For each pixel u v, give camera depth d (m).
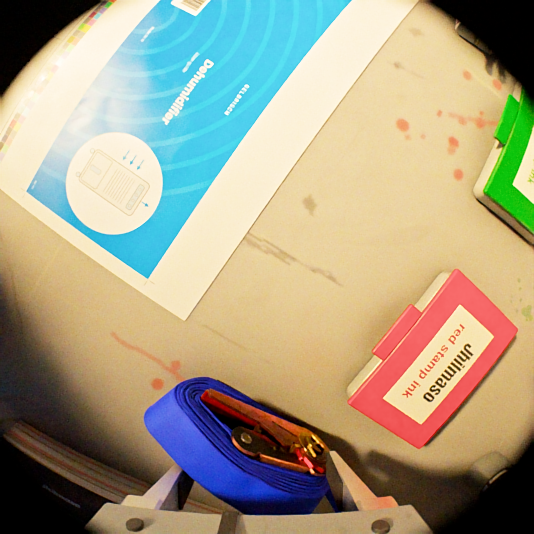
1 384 0.184
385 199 0.176
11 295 0.176
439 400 0.177
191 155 0.168
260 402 0.192
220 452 0.127
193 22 0.157
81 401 0.188
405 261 0.182
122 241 0.174
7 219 0.169
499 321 0.172
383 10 0.159
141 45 0.158
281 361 0.188
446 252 0.182
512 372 0.197
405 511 0.083
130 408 0.189
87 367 0.184
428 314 0.169
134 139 0.166
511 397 0.201
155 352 0.184
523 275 0.187
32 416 0.189
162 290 0.179
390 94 0.168
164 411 0.143
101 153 0.166
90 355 0.183
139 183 0.169
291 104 0.166
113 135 0.165
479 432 0.204
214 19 0.157
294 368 0.189
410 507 0.084
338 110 0.168
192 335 0.184
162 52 0.159
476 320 0.171
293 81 0.164
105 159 0.167
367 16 0.159
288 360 0.188
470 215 0.180
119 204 0.171
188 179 0.170
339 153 0.172
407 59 0.165
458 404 0.179
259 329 0.185
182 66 0.161
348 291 0.183
